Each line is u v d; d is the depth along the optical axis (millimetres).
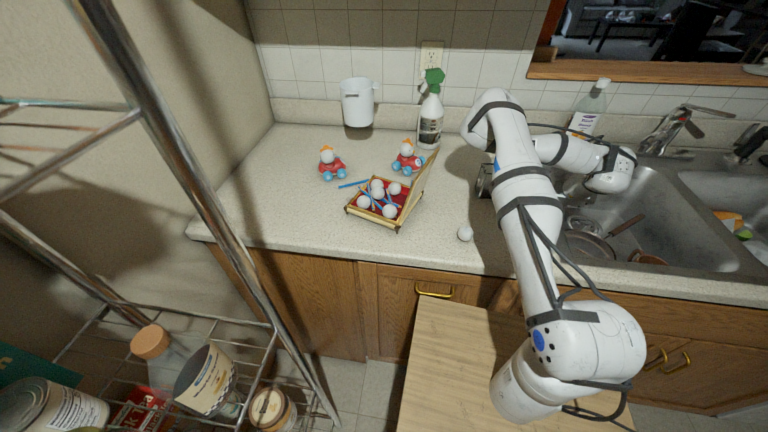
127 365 644
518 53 884
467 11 831
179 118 715
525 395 449
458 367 607
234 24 880
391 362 1247
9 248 435
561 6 885
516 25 836
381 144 1042
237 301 1044
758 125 882
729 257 670
